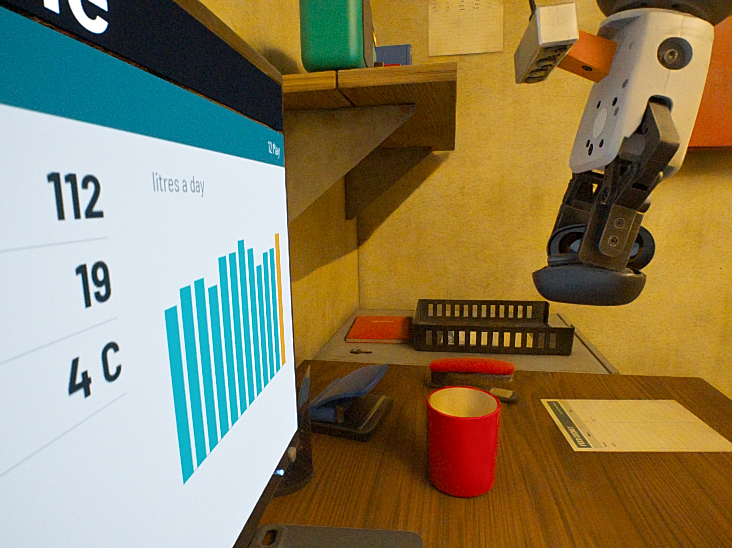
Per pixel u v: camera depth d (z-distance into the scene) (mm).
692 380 744
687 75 260
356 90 556
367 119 656
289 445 361
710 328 1242
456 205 1325
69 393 131
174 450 188
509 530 417
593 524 420
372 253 1399
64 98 128
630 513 432
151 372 173
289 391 357
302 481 486
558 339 931
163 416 181
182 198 196
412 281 1389
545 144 1248
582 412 645
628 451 541
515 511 443
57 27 125
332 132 669
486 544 401
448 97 603
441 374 738
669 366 1281
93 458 140
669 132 244
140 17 163
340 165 675
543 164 1258
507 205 1296
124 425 156
